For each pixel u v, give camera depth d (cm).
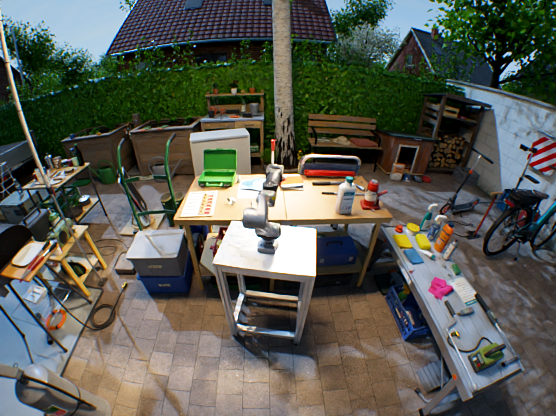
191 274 185.7
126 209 268.2
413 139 330.2
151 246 153.0
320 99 366.4
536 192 154.4
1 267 77.3
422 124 377.0
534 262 183.8
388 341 137.7
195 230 220.4
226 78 343.1
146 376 112.6
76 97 332.8
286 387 115.3
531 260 187.2
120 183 190.8
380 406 101.1
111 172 320.8
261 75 347.4
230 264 100.2
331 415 99.8
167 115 371.2
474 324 94.1
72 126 362.9
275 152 343.4
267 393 112.0
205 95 334.7
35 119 340.3
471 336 88.6
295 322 154.6
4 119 323.9
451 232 133.5
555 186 193.7
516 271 177.1
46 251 95.5
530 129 227.1
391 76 344.7
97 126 366.0
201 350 133.2
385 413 97.1
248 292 160.9
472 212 276.6
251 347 137.6
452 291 115.1
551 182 200.0
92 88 324.7
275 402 107.4
